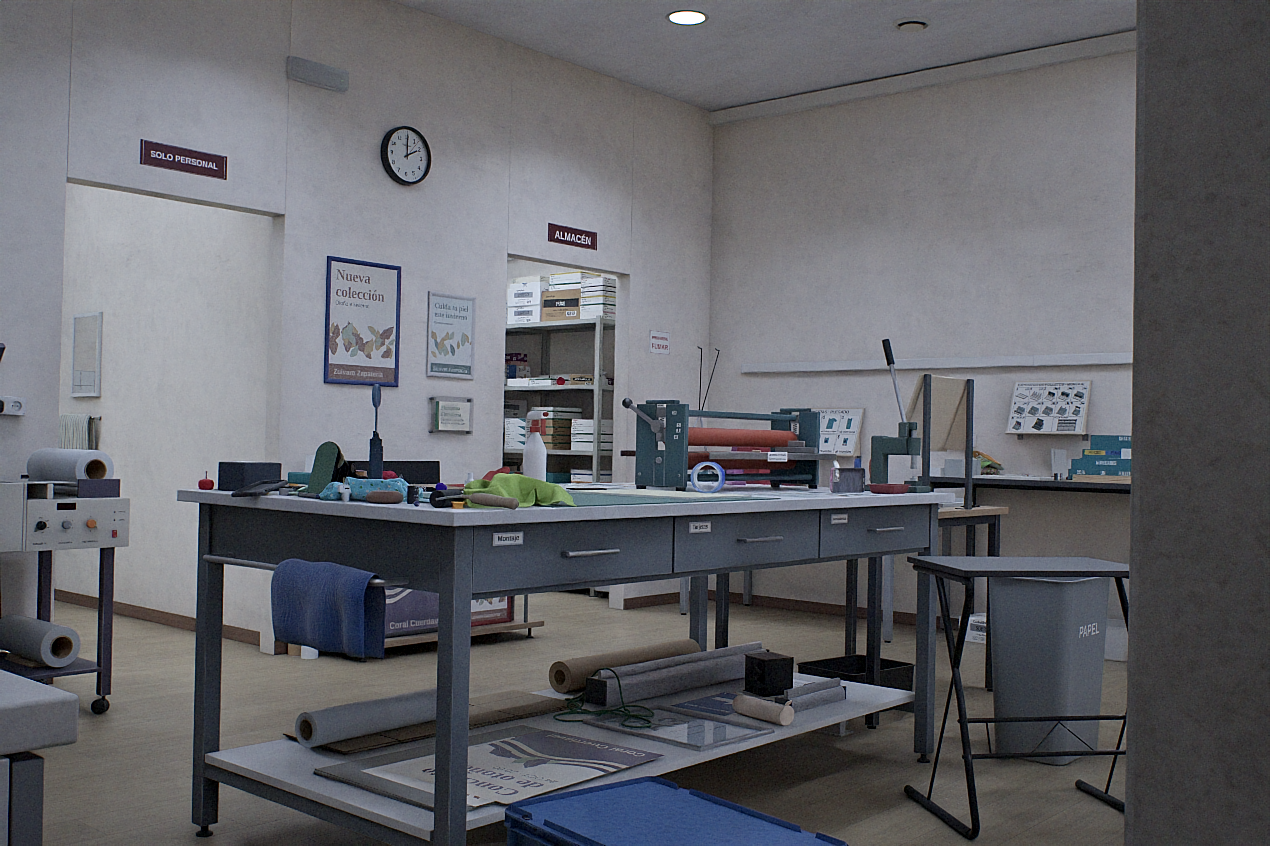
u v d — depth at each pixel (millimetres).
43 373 5110
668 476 3865
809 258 7972
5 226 4990
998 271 7132
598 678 3883
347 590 2643
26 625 4640
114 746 4139
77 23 5203
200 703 3234
